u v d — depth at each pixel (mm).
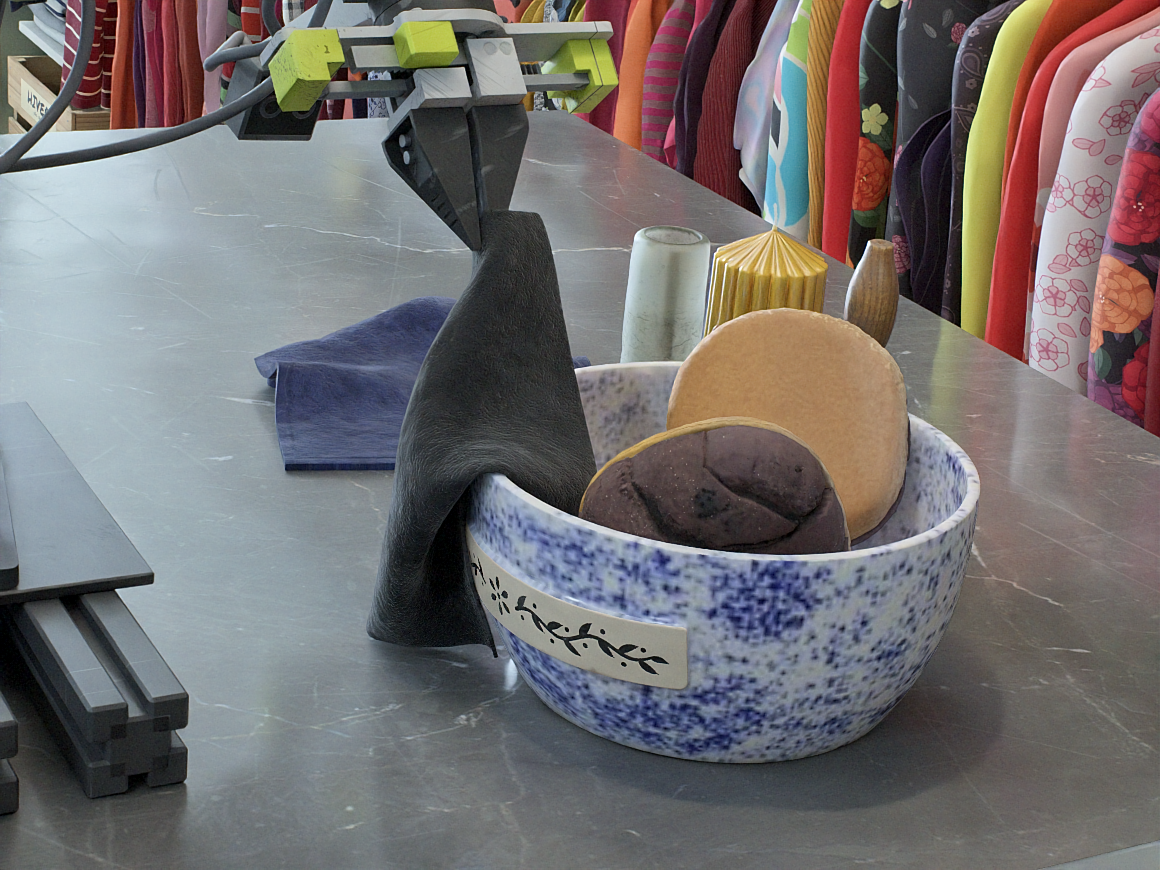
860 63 1756
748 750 940
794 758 955
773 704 920
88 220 1566
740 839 896
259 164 1731
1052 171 1575
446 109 985
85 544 986
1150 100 1488
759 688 913
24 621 944
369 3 1003
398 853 866
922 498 1040
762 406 1033
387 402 1272
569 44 1029
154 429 1232
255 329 1391
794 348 1037
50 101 4380
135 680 893
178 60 3318
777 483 887
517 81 995
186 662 992
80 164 1691
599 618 908
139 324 1382
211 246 1535
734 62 1932
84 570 962
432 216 1643
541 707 981
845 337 1031
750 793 929
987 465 1285
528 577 930
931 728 993
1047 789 953
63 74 3733
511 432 975
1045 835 918
